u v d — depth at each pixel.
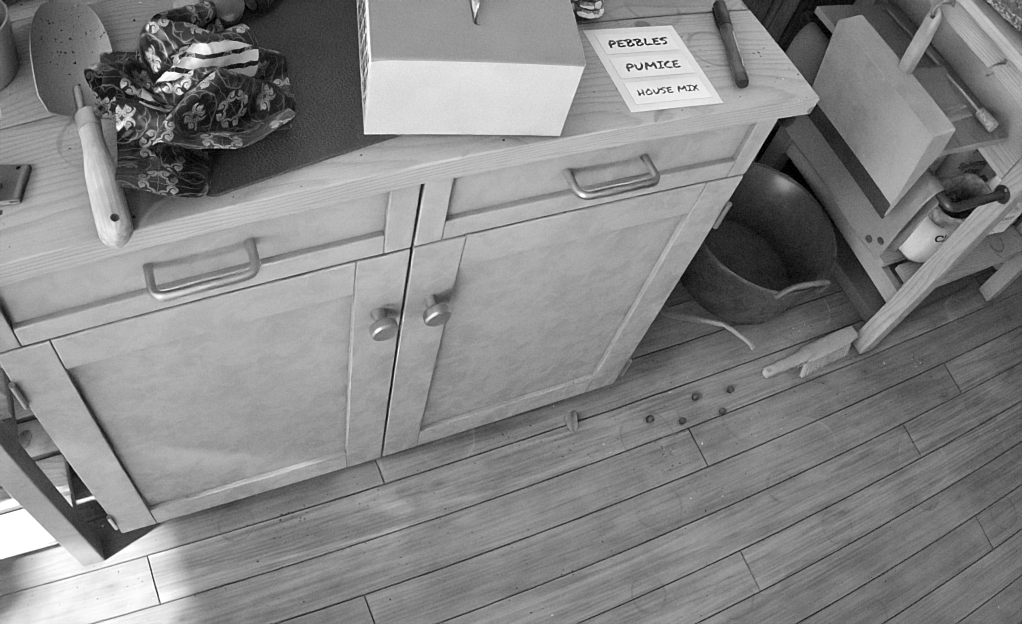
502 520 1.382
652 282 1.162
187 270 0.728
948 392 1.724
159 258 0.696
